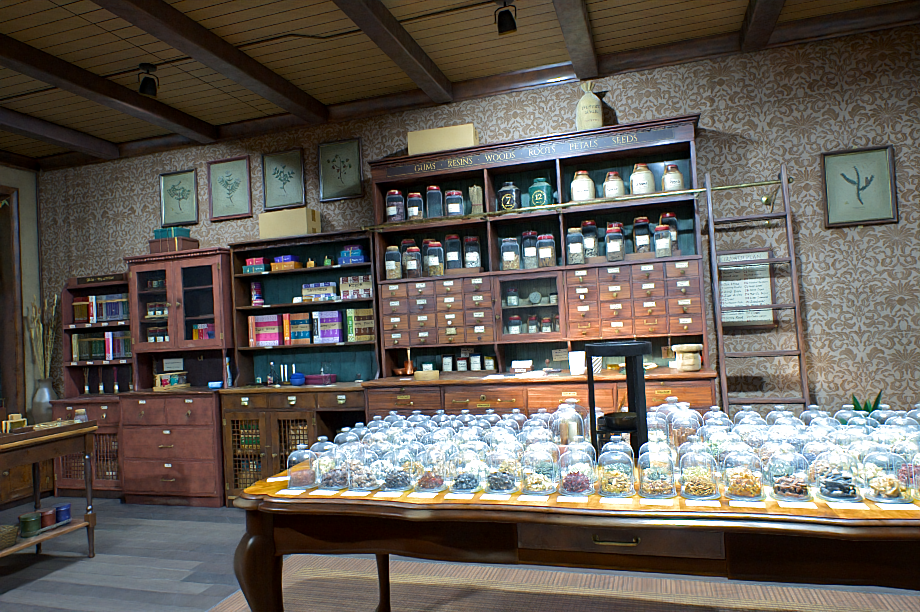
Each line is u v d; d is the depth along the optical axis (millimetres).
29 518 3364
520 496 1640
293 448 4534
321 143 4730
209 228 5074
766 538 1435
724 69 3902
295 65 3949
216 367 5006
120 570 3387
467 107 4410
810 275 3743
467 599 2779
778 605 2562
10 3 3064
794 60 3782
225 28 3430
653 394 3493
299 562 3345
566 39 3520
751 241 3841
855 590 2669
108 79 4000
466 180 4382
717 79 3914
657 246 3787
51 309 5434
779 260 3255
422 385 3901
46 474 5100
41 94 4180
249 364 4857
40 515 3422
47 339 5596
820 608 2517
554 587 2854
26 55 3471
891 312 3610
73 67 3756
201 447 4565
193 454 4586
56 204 5575
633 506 1503
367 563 3276
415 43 3699
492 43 3792
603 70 4099
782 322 3786
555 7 3155
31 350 5503
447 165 4181
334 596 2889
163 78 4033
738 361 3859
